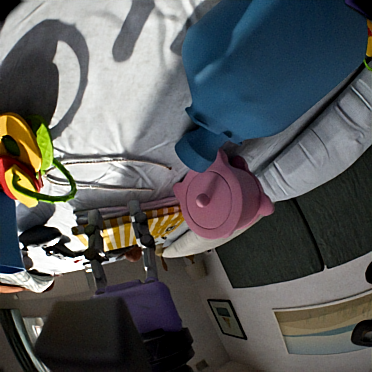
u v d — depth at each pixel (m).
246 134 0.168
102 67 0.082
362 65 0.093
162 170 0.245
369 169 0.342
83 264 0.632
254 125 0.147
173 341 0.067
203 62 0.075
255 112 0.124
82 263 0.636
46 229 0.199
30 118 0.070
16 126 0.057
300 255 0.690
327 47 0.052
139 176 0.234
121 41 0.069
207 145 0.166
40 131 0.082
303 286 0.722
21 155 0.077
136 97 0.122
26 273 0.287
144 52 0.085
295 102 0.121
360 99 0.128
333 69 0.077
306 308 0.664
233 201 0.214
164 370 0.051
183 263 1.997
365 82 0.099
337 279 0.529
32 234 0.187
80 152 0.144
